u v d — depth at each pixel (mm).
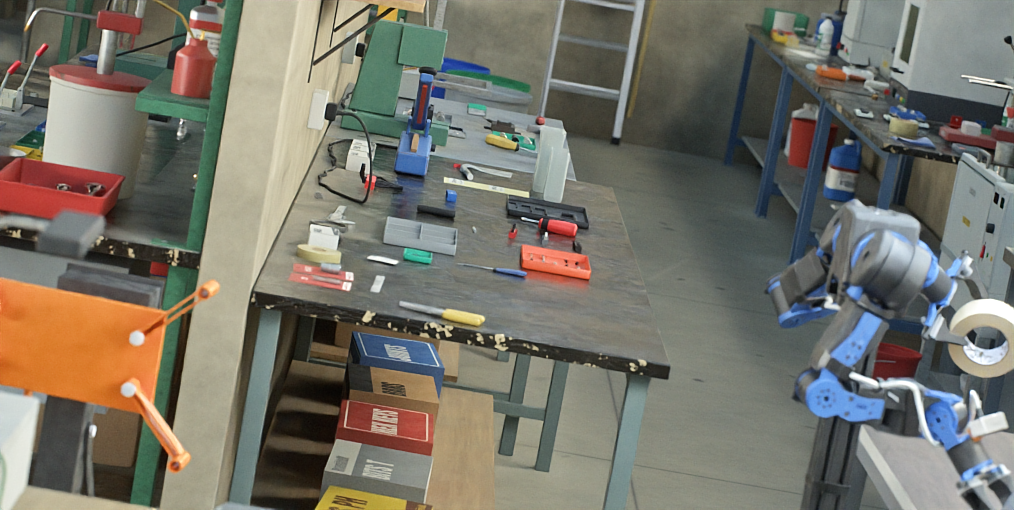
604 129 15795
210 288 4295
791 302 4741
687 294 11033
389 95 7821
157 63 7904
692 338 10093
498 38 13526
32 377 4406
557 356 5224
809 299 4717
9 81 7102
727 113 15781
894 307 4311
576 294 5804
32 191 5246
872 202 13629
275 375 7215
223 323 5212
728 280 11572
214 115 5176
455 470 6697
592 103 15770
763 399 9219
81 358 4393
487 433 7147
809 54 13836
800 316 4771
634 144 15809
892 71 11682
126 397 4394
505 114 8868
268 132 5152
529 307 5555
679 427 8548
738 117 15594
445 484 6545
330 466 5941
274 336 5247
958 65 11458
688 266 11748
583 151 15066
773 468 8222
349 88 8786
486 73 13275
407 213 6472
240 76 5134
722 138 15805
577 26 15696
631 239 12212
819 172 12116
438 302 5428
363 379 6851
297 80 5576
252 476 5292
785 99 13619
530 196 7124
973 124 10649
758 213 13717
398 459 6111
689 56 15726
